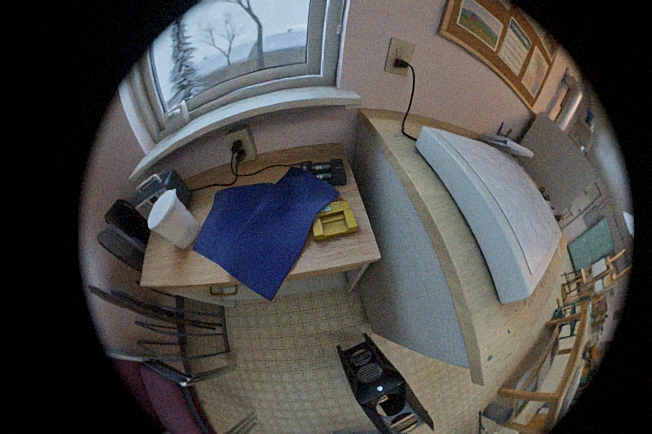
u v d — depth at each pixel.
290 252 0.306
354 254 0.327
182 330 0.553
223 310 0.749
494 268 0.168
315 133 0.471
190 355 0.491
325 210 0.339
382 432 0.257
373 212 0.483
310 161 0.413
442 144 0.229
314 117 0.417
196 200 0.340
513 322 0.145
